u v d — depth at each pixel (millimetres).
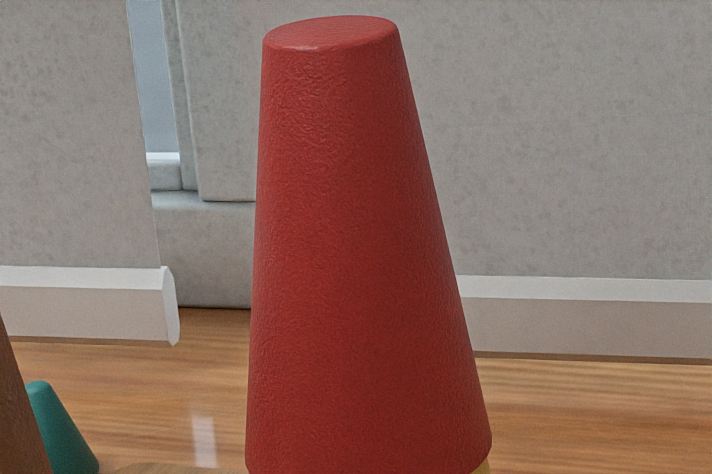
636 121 575
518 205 597
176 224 707
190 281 714
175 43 698
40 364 677
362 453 435
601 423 588
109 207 640
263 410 447
